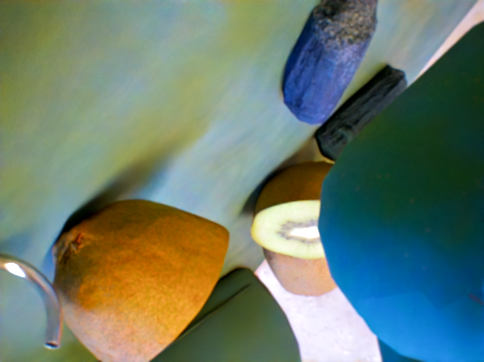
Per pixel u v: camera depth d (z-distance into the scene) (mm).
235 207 433
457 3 469
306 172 428
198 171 340
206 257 261
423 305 65
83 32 193
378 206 66
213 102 294
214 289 534
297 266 468
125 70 224
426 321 65
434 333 66
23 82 190
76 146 237
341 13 293
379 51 416
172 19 223
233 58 277
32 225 254
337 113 439
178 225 263
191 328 503
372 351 667
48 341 237
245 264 577
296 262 467
